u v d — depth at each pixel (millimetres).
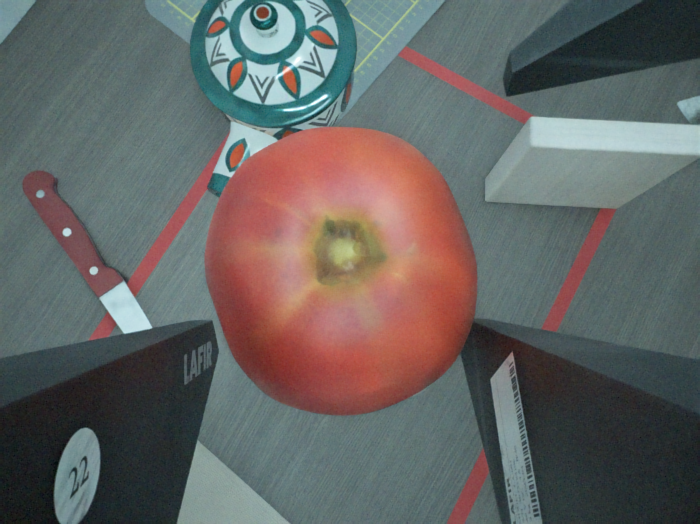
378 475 432
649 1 101
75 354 79
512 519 95
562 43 112
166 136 485
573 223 482
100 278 446
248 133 444
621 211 486
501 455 101
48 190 460
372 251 105
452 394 447
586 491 67
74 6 508
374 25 513
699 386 57
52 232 454
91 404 67
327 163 105
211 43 415
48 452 57
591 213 485
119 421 75
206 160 481
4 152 476
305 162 106
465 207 481
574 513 71
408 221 104
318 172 105
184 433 106
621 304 468
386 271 102
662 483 52
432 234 106
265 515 419
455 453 438
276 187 105
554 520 77
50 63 495
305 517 424
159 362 91
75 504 62
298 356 100
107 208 469
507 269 471
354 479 431
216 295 110
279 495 426
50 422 57
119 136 483
